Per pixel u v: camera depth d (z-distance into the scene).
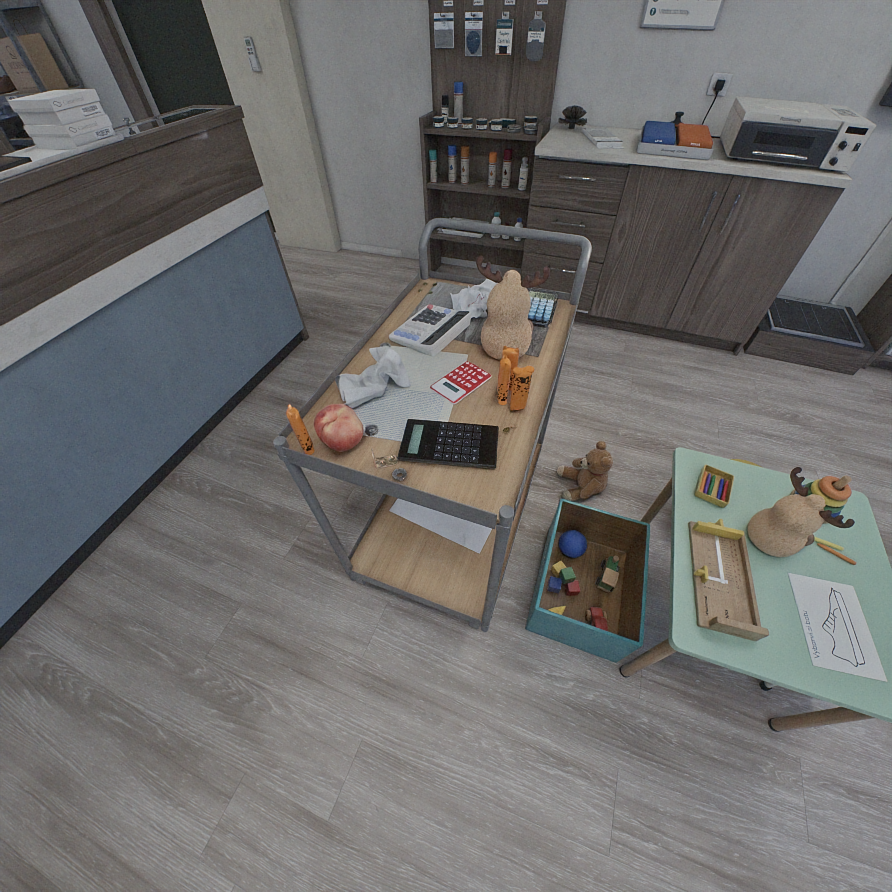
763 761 1.038
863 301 2.170
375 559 1.244
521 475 0.711
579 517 1.379
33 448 1.208
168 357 1.565
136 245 1.314
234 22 2.191
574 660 1.220
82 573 1.436
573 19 1.786
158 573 1.432
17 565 1.241
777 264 1.781
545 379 0.878
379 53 2.147
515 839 0.957
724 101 1.805
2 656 1.248
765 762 1.036
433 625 1.299
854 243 2.001
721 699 1.137
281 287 2.051
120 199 1.229
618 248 1.987
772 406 1.916
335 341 2.346
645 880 0.900
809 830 0.941
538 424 0.791
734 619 0.845
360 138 2.519
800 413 1.882
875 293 2.116
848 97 1.641
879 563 0.925
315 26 2.151
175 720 1.134
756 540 0.945
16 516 1.208
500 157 2.303
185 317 1.589
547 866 0.923
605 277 2.116
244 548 1.492
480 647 1.252
